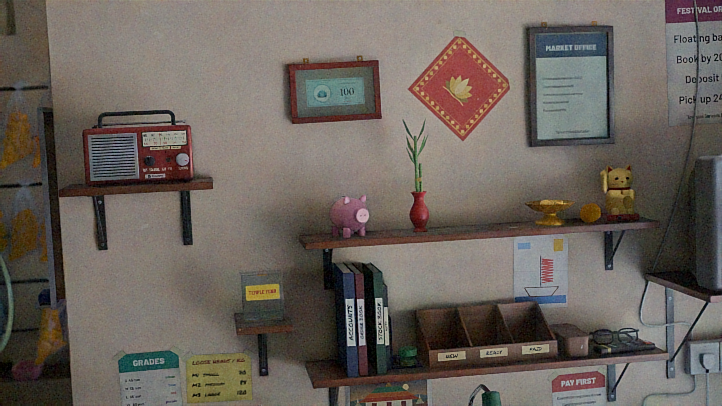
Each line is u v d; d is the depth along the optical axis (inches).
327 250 104.12
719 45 108.73
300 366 104.94
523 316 106.73
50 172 100.95
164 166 95.16
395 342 106.20
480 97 105.40
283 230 103.58
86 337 101.57
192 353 103.23
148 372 102.68
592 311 109.08
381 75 103.78
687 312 110.67
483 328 106.12
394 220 105.16
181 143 95.27
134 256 101.62
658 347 110.50
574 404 109.56
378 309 97.88
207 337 103.32
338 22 102.73
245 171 102.55
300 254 104.03
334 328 105.15
